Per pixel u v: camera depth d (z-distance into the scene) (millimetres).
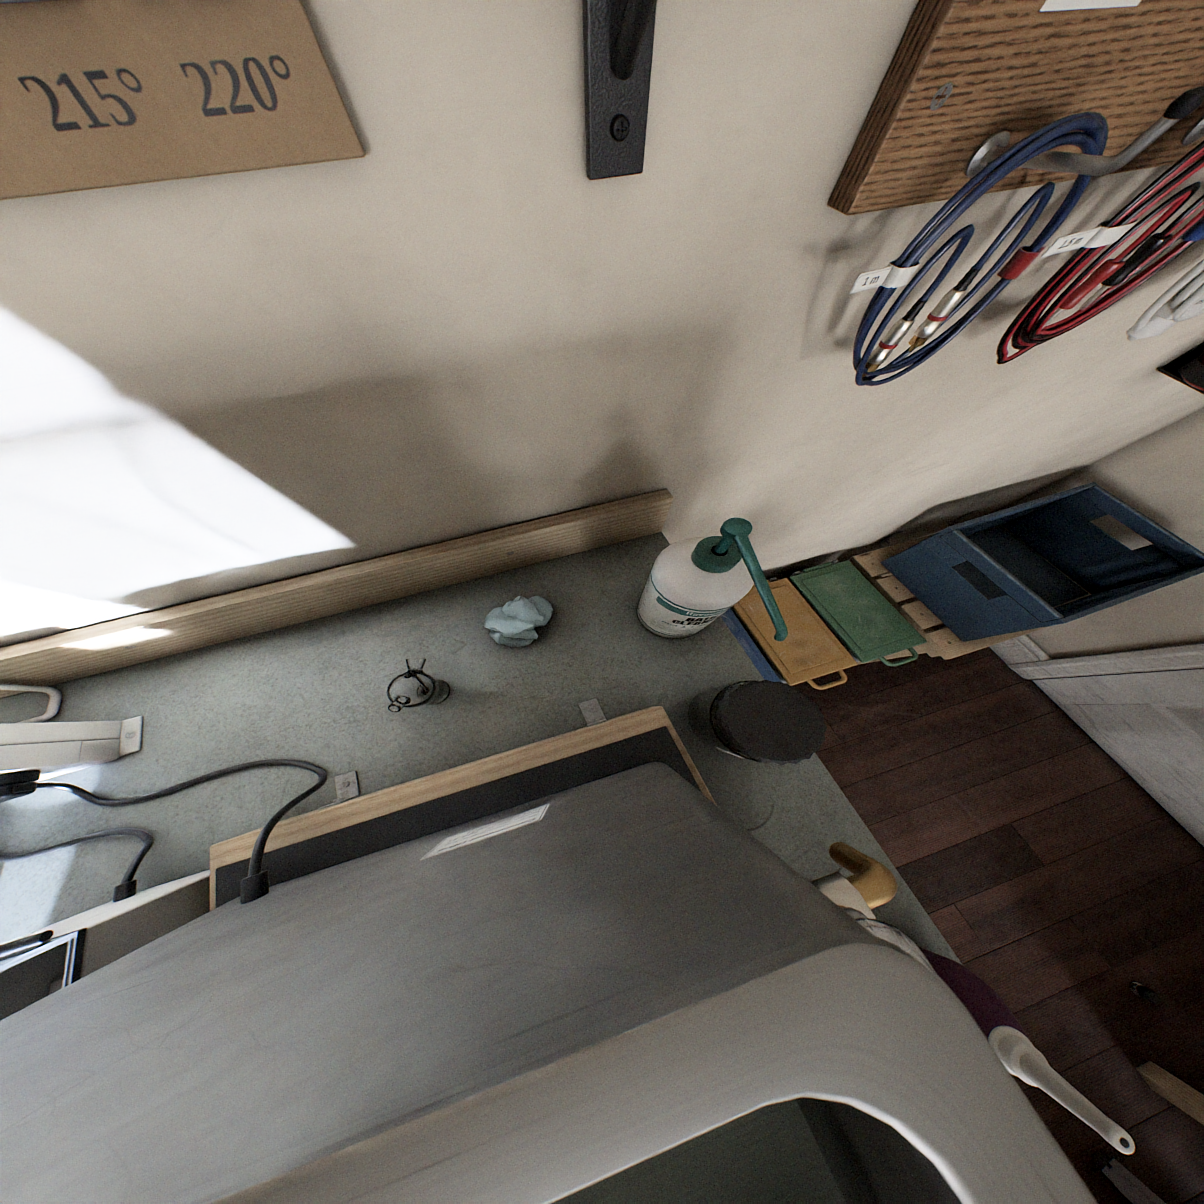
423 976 96
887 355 254
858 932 68
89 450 211
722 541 255
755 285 232
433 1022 78
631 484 406
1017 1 139
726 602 296
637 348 250
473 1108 56
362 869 231
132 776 378
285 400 216
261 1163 57
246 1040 92
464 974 91
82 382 180
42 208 130
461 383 237
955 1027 59
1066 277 237
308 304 177
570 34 128
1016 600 757
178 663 433
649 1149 54
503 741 388
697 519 547
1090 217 255
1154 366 503
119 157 121
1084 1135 808
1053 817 1076
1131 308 366
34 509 235
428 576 434
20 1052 123
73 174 121
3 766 309
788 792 363
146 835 349
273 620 427
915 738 1179
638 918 93
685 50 138
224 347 183
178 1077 85
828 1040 59
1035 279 294
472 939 107
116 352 173
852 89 161
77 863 345
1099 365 456
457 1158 54
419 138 139
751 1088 57
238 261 156
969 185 171
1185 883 1002
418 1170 54
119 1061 99
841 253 228
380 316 190
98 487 233
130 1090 86
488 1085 58
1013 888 1003
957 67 152
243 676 424
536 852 165
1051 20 147
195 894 283
